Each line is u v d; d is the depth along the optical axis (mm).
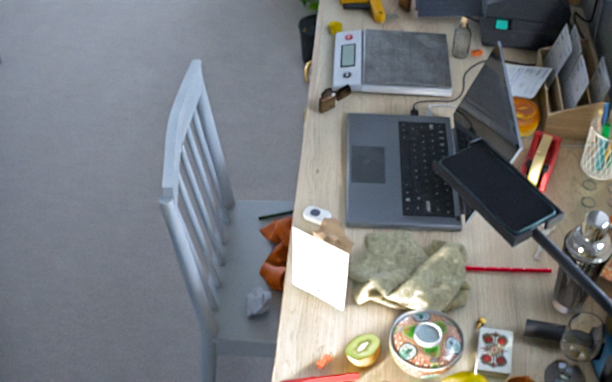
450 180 1068
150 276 2493
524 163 1680
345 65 1944
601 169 1730
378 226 1620
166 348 2316
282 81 3129
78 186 2752
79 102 3051
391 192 1673
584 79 1736
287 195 2724
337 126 1832
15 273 2495
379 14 2088
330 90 1831
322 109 1852
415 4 2066
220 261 1921
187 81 1719
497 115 1594
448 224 1614
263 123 2966
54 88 3110
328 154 1771
